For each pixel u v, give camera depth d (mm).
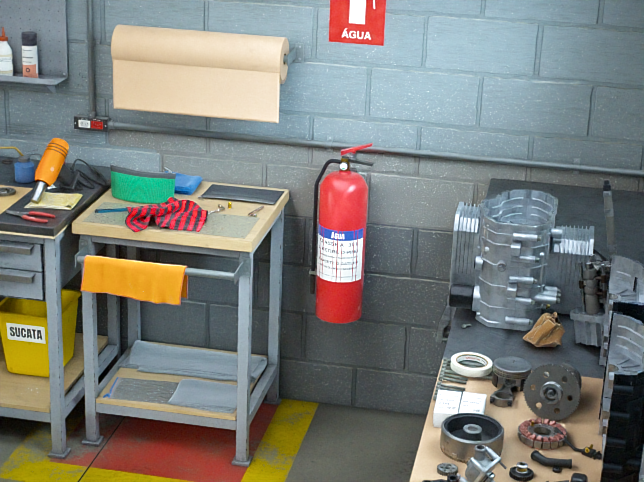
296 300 5242
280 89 4964
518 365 3291
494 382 3293
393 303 5166
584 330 3549
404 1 4765
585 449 3004
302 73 4927
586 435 3104
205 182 5117
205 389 4996
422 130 4913
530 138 4847
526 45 4734
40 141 5228
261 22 4892
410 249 5078
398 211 5036
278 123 5011
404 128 4922
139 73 4858
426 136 4917
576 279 3707
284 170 5069
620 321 3005
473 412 3103
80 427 5108
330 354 5292
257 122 5025
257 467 4879
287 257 5188
